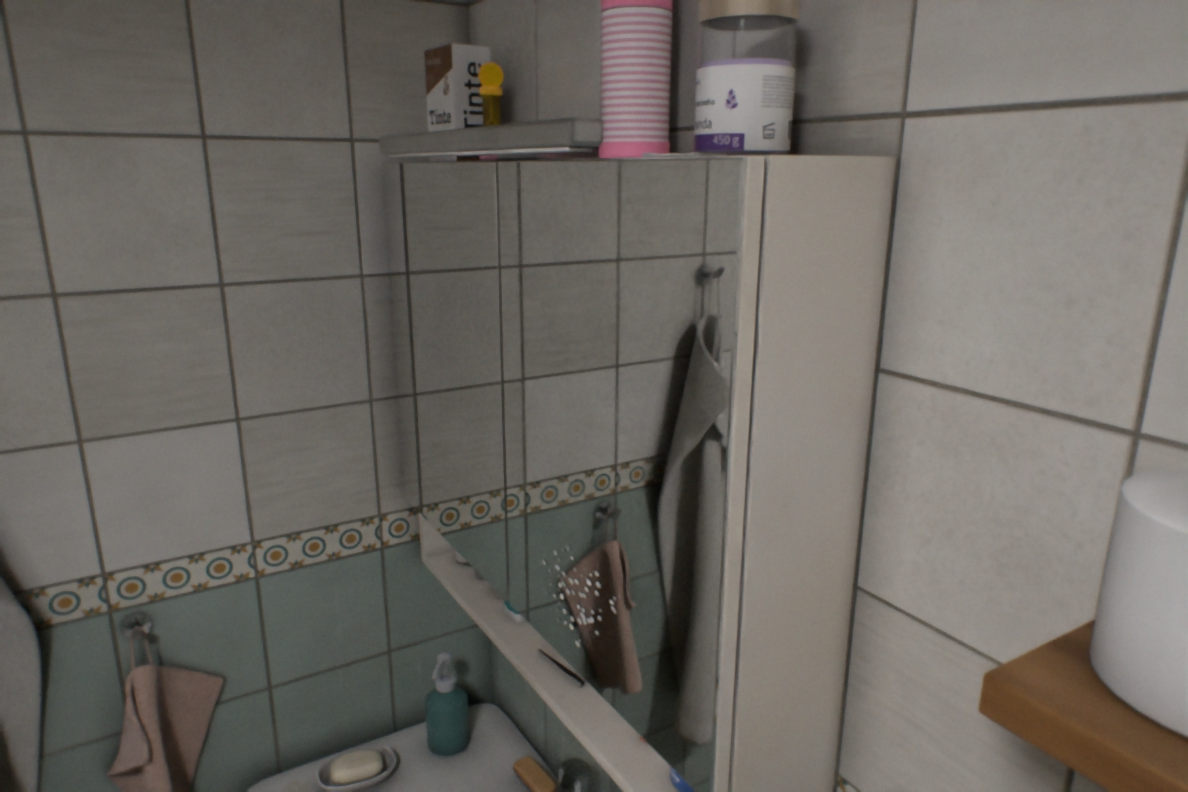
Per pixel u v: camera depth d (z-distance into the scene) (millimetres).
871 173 620
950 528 637
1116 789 370
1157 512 378
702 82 647
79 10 1003
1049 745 395
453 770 1366
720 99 636
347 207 1222
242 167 1136
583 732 953
